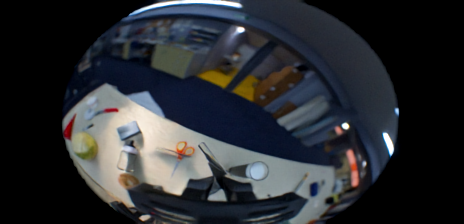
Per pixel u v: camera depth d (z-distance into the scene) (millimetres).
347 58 365
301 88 1966
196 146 364
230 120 1760
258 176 254
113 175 91
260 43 2867
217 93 2190
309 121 2516
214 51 1877
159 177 200
